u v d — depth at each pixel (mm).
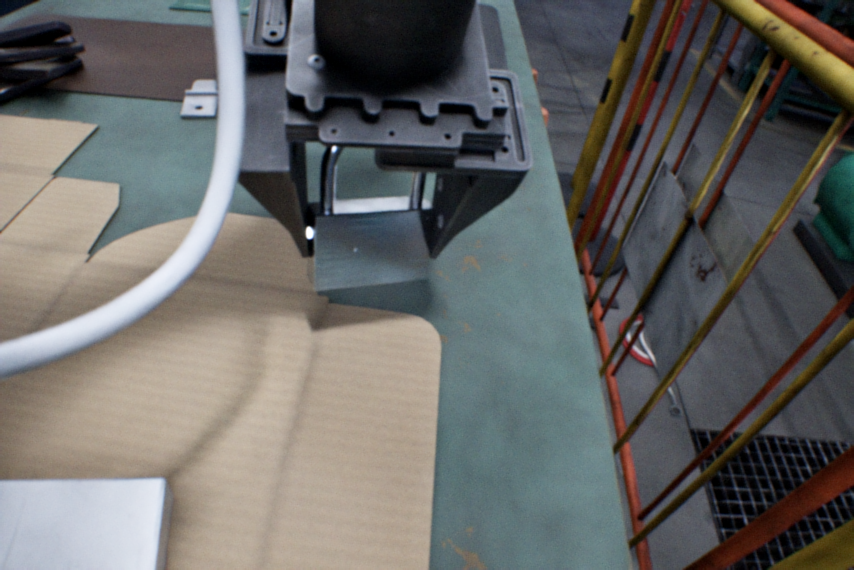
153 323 293
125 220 355
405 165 196
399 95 183
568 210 1317
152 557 192
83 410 248
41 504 196
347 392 282
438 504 249
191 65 543
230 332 298
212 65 548
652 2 949
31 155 390
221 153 135
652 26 4392
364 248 257
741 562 1126
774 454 1352
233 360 285
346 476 249
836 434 1427
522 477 265
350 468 252
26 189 360
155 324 293
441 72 189
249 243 352
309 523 230
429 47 171
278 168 191
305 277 338
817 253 2045
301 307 319
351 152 456
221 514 226
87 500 201
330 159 231
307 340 303
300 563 217
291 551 220
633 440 1326
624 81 1067
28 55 450
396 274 273
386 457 259
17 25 577
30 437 232
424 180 256
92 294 301
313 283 258
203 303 310
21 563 180
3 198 349
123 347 278
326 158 231
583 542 244
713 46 3890
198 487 232
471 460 268
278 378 282
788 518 555
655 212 871
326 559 220
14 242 321
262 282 329
